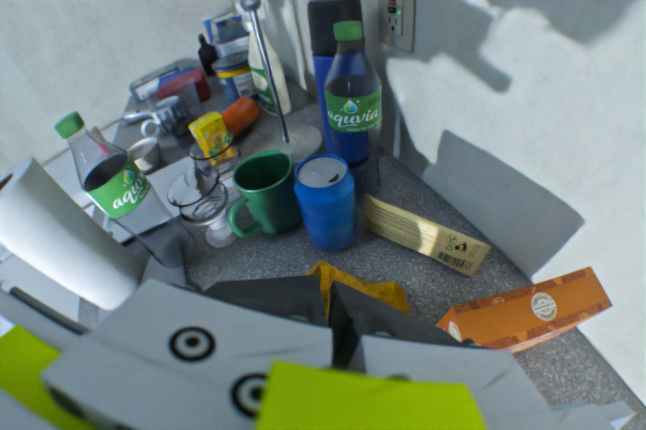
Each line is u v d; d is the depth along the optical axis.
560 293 0.146
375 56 0.367
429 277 0.303
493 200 0.293
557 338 0.223
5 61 0.594
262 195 0.306
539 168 0.216
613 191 0.152
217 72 0.608
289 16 0.553
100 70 0.874
